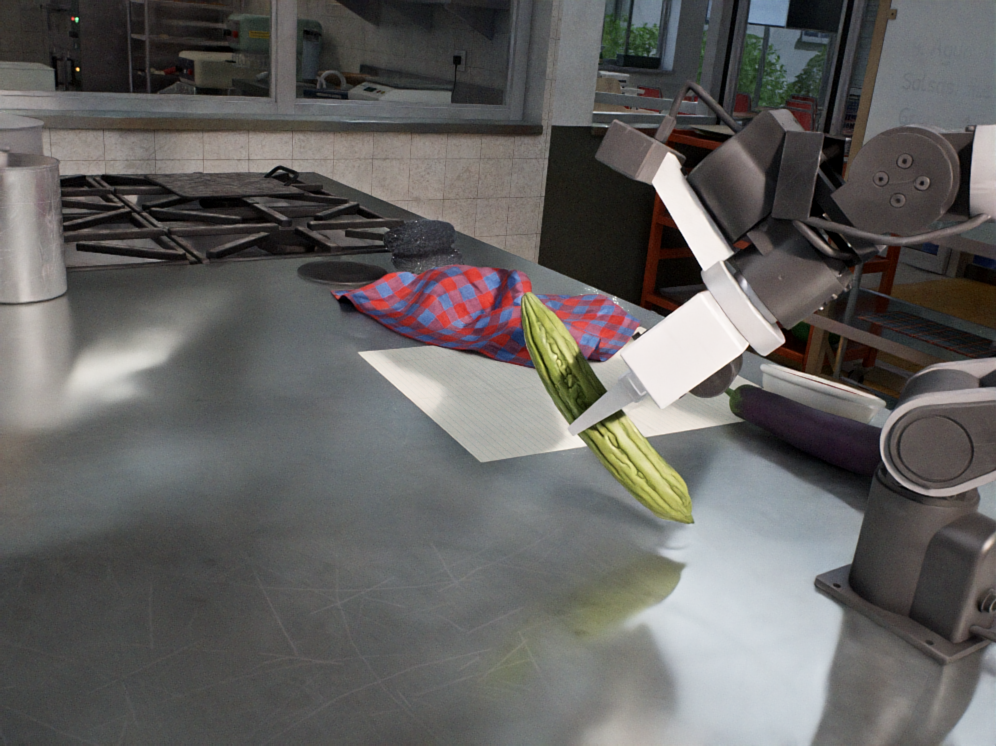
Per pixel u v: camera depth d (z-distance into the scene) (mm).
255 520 659
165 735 459
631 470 655
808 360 3465
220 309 1100
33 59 7257
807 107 8723
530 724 489
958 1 2835
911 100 3002
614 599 605
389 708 492
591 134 3879
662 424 886
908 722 515
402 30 4630
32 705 470
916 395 567
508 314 1075
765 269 591
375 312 1136
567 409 656
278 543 633
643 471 655
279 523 658
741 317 593
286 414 834
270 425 810
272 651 527
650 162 584
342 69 5217
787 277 585
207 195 1641
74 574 579
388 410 862
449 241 1304
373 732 474
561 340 650
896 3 3001
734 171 588
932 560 585
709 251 616
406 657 532
